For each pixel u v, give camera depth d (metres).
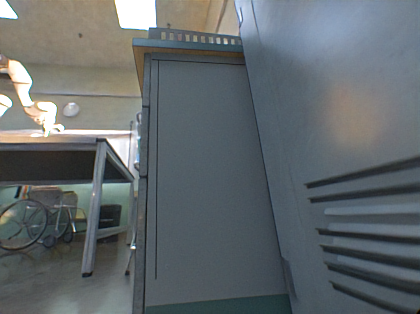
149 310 0.328
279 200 0.349
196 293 0.344
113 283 0.865
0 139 1.133
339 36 0.231
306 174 0.282
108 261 1.337
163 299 0.336
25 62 3.687
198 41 0.560
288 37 0.324
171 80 0.497
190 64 0.523
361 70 0.205
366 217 0.200
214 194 0.409
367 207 0.198
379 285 0.188
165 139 0.439
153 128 0.445
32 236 2.665
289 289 0.319
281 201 0.343
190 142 0.444
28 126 3.276
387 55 0.182
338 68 0.232
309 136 0.276
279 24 0.349
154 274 0.347
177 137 0.444
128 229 2.033
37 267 1.263
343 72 0.225
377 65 0.190
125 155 2.569
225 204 0.404
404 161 0.167
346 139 0.221
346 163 0.221
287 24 0.327
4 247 2.102
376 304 0.191
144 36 3.251
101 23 3.012
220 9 2.110
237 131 0.468
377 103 0.190
